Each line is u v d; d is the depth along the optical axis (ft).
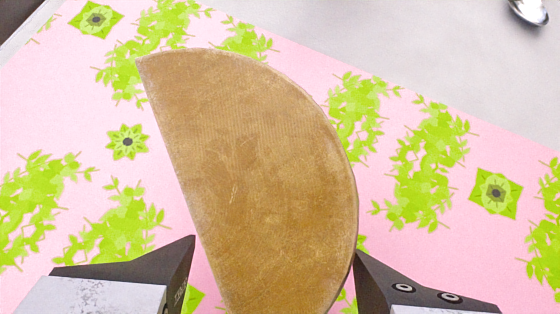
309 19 1.242
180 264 0.559
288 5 1.259
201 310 0.894
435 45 1.234
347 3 1.277
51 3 1.204
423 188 1.041
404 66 1.196
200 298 0.903
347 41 1.218
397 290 0.535
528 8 1.304
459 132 1.112
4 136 1.023
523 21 1.294
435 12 1.286
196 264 0.931
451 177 1.058
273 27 1.221
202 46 1.169
